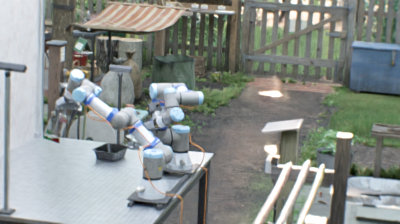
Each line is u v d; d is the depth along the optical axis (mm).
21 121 5284
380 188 5929
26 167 4887
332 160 7776
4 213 4154
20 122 5272
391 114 10374
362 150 8996
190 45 12542
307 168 3087
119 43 12089
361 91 11766
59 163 4990
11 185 4575
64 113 7030
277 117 10215
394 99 11450
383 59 11530
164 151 4475
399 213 3627
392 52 11474
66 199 4406
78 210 4261
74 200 4398
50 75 6958
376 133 7651
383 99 11373
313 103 11044
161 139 4829
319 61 12187
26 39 5245
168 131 4855
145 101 10690
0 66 4047
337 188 3092
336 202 3101
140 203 4402
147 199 4378
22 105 5277
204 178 5311
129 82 10295
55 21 7917
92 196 4469
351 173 8155
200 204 5345
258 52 12332
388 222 3597
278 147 5365
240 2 12291
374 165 7695
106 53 12199
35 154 5139
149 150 4410
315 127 9838
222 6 12190
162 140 4831
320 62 12187
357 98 11443
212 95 10656
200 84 11844
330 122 10069
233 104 10759
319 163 7870
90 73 10613
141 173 4883
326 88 11977
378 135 7638
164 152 4467
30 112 5399
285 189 5455
